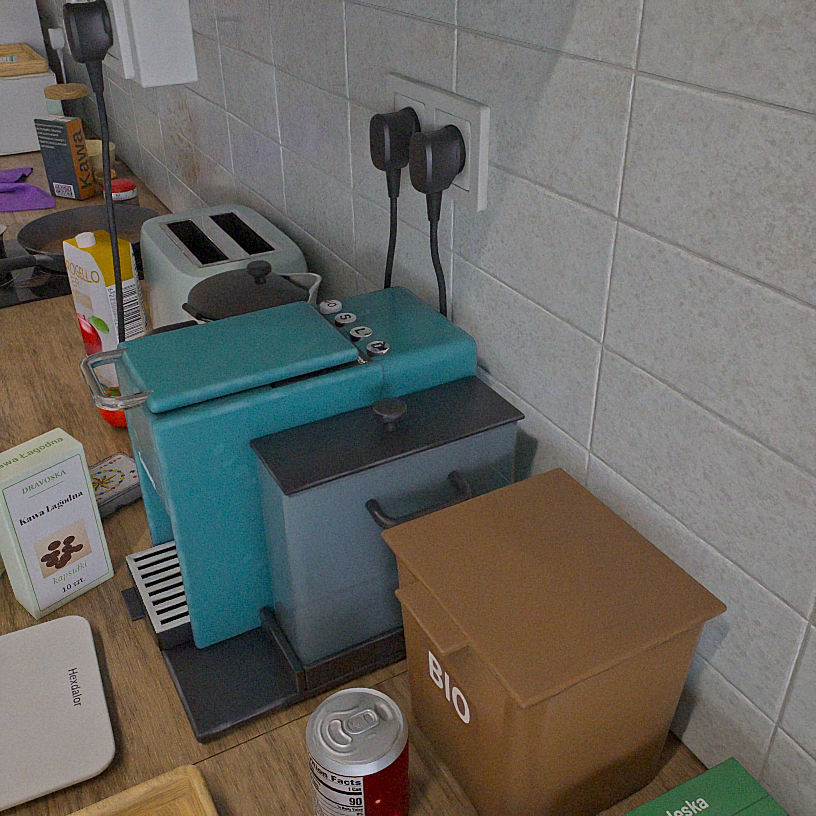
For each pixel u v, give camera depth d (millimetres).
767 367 489
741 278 490
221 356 665
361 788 549
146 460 686
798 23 417
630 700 540
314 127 963
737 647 572
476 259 734
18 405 1085
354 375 666
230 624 721
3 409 1078
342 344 680
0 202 1746
